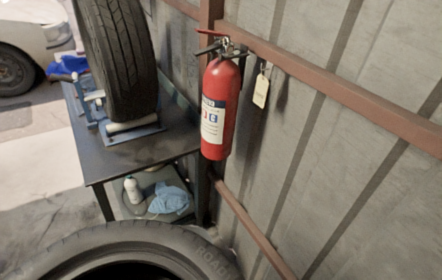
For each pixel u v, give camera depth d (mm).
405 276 619
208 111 859
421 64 469
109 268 726
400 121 491
